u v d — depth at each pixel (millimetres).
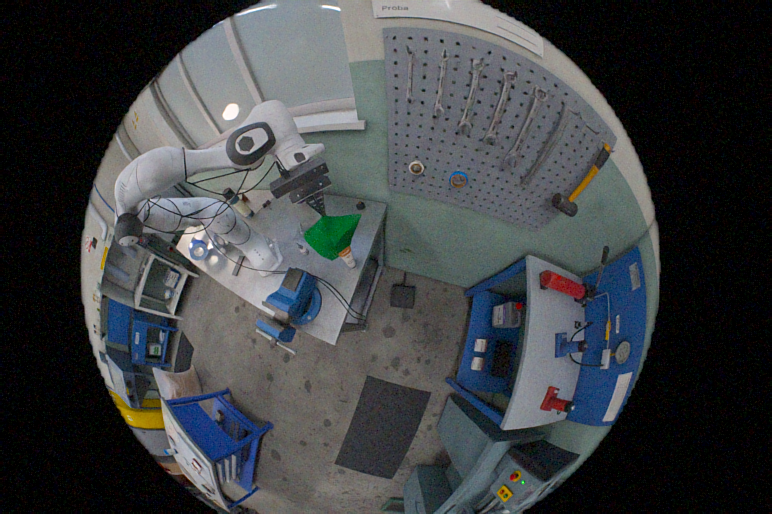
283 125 249
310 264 686
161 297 1463
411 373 1218
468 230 747
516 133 265
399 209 797
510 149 317
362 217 755
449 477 599
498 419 428
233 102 458
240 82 348
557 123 156
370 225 732
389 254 1339
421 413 1062
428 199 668
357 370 1270
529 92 140
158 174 124
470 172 457
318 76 378
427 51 171
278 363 1331
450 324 1338
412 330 1359
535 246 614
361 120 419
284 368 1310
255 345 1412
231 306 1606
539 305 539
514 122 241
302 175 269
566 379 360
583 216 317
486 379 955
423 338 1321
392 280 1552
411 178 581
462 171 466
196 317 1590
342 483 771
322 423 1087
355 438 1011
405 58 200
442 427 885
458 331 1305
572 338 426
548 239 530
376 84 297
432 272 1383
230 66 229
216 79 270
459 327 1317
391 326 1391
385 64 227
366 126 438
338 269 664
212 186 1082
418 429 1005
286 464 860
